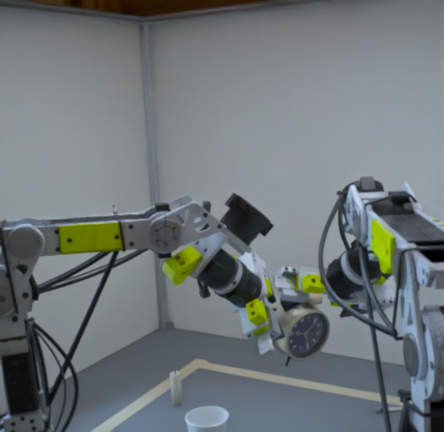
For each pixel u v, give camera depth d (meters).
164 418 1.369
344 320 1.633
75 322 1.608
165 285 1.896
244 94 1.664
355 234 0.833
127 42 1.727
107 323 1.713
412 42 1.435
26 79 1.436
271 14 1.590
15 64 1.408
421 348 0.606
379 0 1.455
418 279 0.619
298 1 1.534
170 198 1.836
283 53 1.592
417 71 1.441
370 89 1.500
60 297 1.560
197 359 1.671
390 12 1.448
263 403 1.415
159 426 1.336
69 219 0.931
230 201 0.944
